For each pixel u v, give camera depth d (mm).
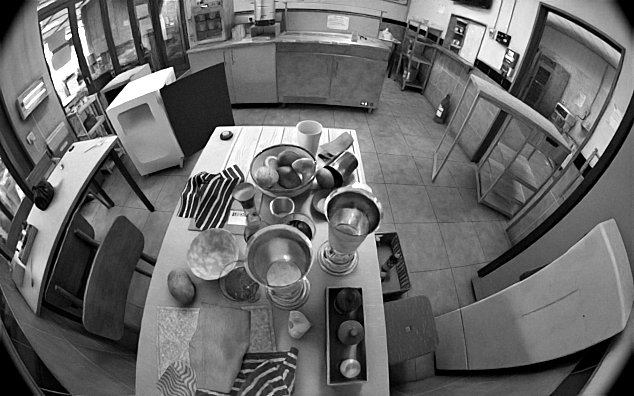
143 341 368
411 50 2959
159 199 1544
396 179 1873
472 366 611
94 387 155
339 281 565
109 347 571
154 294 468
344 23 2121
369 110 2568
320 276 571
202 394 302
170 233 605
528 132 1142
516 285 535
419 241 1481
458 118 2367
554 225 630
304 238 381
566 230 541
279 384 353
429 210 1672
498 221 1631
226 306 484
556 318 302
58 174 702
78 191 654
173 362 351
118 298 487
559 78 2076
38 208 475
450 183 1901
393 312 761
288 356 413
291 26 2149
